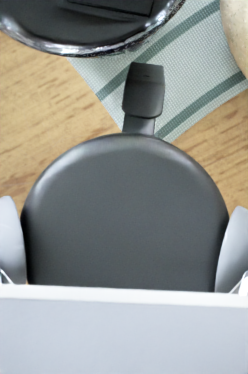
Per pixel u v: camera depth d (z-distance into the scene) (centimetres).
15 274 20.5
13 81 31.5
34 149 32.2
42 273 21.4
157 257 21.2
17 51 31.2
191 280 21.3
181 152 21.1
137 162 20.9
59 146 32.1
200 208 21.0
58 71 31.3
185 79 31.0
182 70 30.9
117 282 21.4
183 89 31.1
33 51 31.1
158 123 31.5
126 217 21.1
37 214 21.2
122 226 21.1
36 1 18.2
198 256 21.2
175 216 21.0
